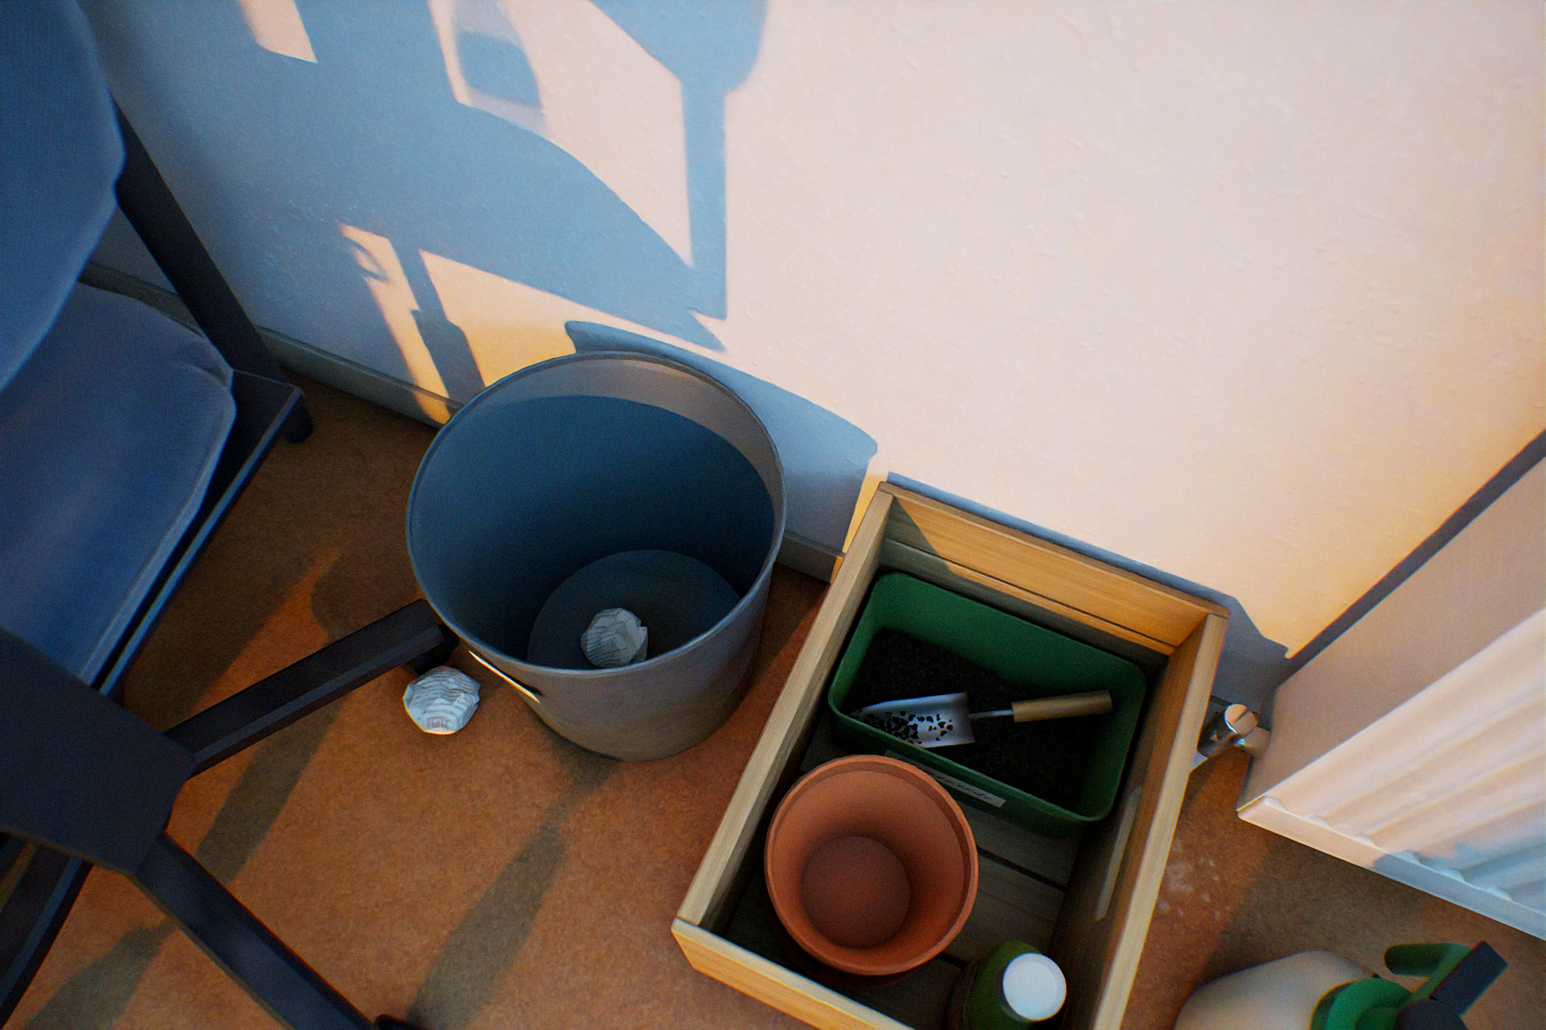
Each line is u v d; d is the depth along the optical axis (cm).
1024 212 53.5
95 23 73.3
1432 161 41.6
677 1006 80.3
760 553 83.5
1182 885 84.9
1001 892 83.7
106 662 46.8
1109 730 85.2
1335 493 60.8
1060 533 76.4
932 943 70.8
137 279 109.3
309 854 85.7
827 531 91.4
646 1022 79.7
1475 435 52.4
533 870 85.3
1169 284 53.4
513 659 64.4
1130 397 61.5
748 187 60.4
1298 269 49.2
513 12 56.5
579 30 55.7
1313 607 70.9
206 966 81.1
